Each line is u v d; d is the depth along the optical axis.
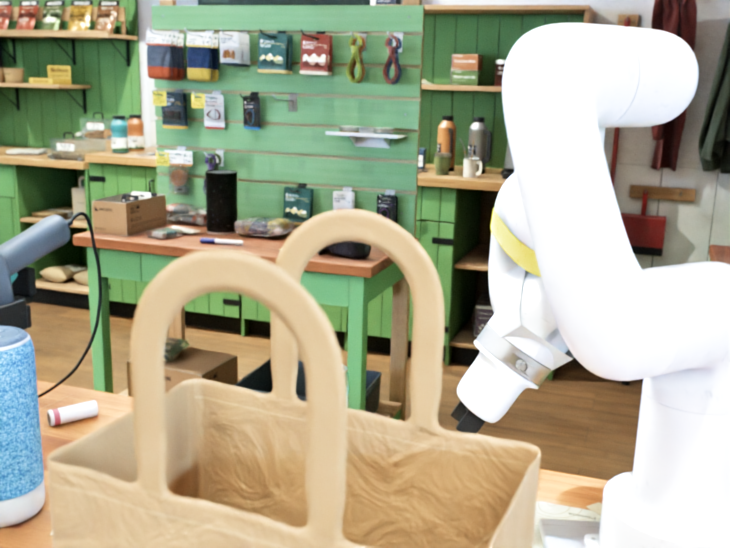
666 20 3.675
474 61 3.924
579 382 3.698
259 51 2.632
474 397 0.778
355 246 2.298
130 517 0.358
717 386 0.614
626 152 3.934
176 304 0.324
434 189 3.687
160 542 0.354
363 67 2.557
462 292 3.995
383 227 0.409
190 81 2.809
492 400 0.771
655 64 0.624
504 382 0.769
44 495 0.803
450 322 3.816
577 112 0.572
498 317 0.787
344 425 0.304
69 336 4.127
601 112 0.612
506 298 0.794
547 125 0.581
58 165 4.374
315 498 0.316
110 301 4.499
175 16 2.776
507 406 0.781
